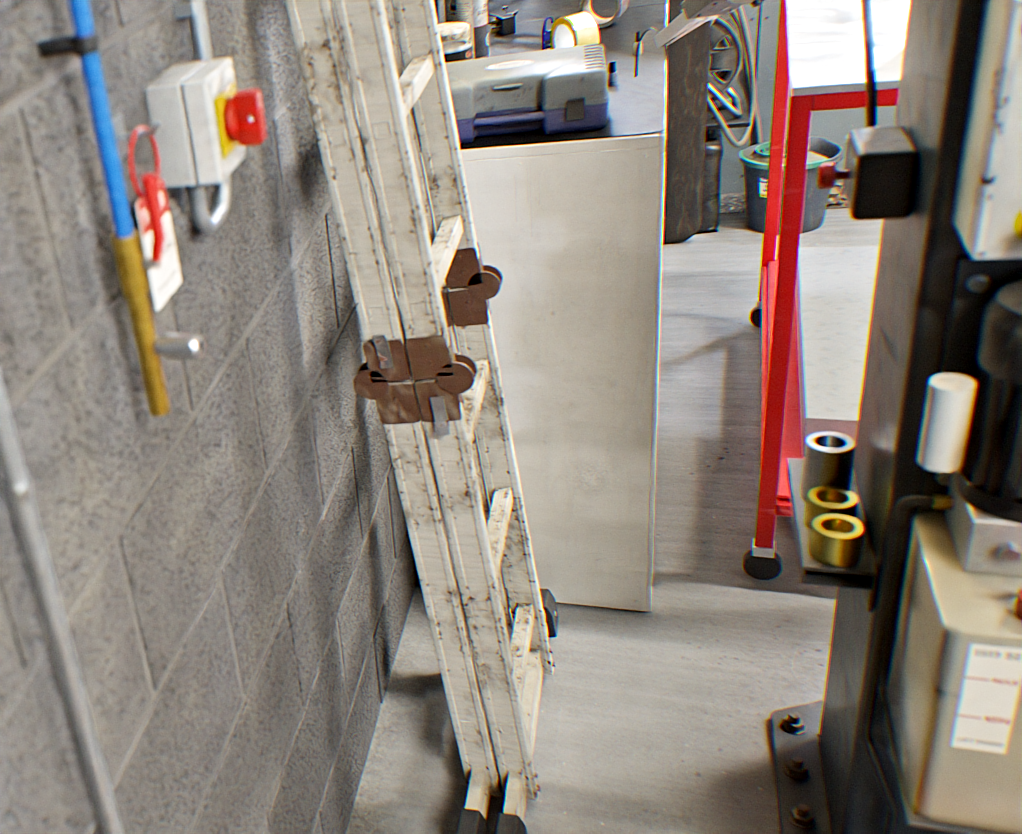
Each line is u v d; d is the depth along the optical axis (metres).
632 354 2.143
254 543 1.564
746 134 3.814
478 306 1.961
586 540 2.382
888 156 1.365
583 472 2.308
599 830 1.973
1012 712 1.278
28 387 0.995
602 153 1.989
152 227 1.029
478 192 2.118
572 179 2.033
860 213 1.407
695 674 2.231
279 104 1.628
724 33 3.690
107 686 1.148
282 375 1.664
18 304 0.968
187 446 1.327
